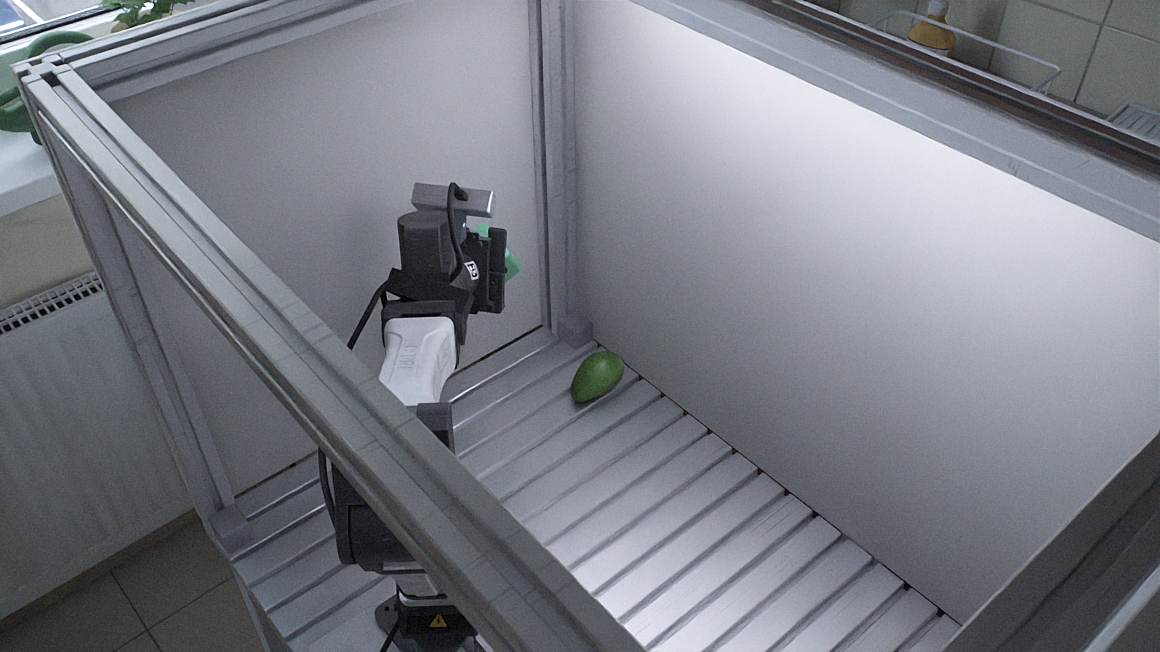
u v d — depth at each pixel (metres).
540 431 1.357
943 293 0.934
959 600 1.107
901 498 1.108
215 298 0.611
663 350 1.358
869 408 1.084
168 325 1.037
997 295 0.887
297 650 1.115
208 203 1.040
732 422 1.303
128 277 0.988
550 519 1.245
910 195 0.914
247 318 0.594
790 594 1.157
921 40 1.623
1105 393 0.844
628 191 1.259
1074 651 0.421
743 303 1.176
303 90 1.045
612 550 1.208
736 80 1.023
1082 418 0.873
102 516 1.861
